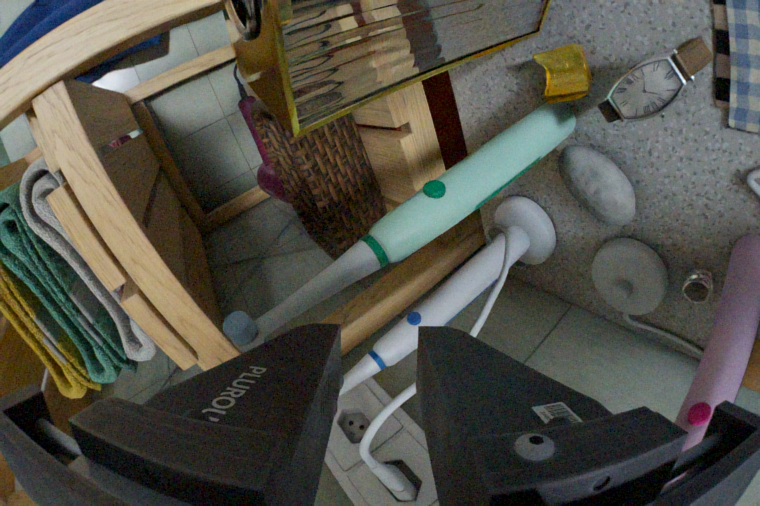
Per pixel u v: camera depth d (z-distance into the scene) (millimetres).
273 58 98
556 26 186
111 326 246
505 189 307
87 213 177
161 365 380
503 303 339
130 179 349
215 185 767
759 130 109
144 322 209
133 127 524
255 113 391
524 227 284
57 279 194
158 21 174
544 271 317
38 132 160
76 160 166
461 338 101
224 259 604
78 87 263
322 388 72
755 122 110
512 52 224
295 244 577
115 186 190
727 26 102
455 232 401
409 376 295
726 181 139
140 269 207
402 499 163
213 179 761
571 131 213
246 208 783
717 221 153
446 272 396
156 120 649
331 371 88
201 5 188
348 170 365
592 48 175
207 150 737
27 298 182
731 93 116
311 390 65
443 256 386
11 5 334
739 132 122
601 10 157
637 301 214
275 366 75
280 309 127
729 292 118
